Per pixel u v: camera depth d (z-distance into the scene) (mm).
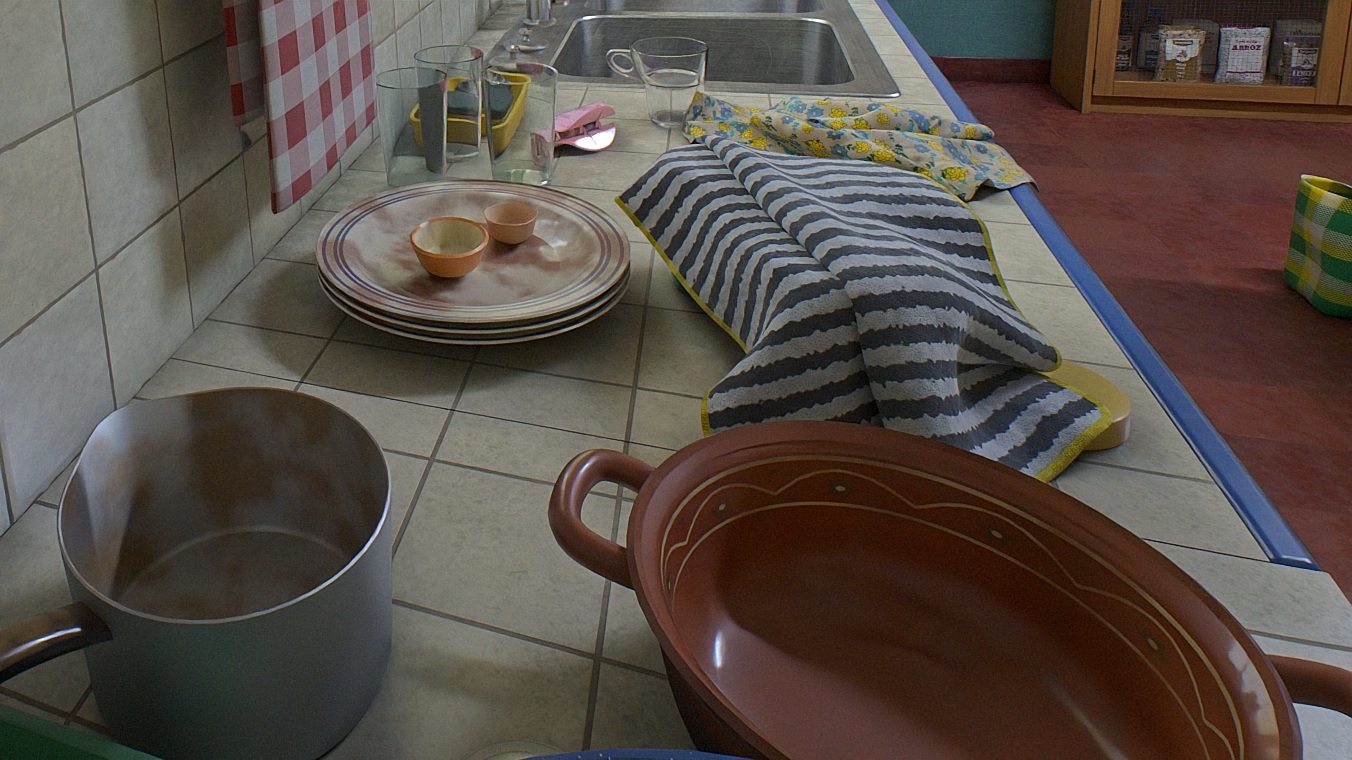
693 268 647
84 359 593
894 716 378
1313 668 314
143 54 652
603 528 495
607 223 752
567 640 431
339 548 490
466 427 584
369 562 387
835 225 569
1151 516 475
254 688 364
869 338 510
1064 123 3289
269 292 769
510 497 522
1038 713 373
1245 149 2972
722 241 619
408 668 424
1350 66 3051
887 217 612
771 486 442
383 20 1122
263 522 510
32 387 547
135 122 644
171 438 497
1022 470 506
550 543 488
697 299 637
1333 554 1496
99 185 607
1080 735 362
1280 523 465
